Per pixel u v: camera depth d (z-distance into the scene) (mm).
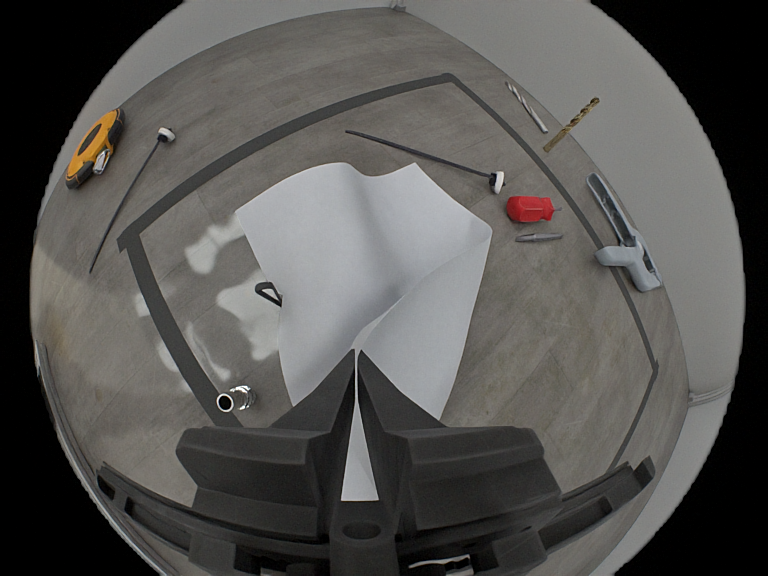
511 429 50
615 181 365
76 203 167
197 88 242
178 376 178
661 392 305
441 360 172
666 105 161
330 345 159
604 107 289
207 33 230
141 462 145
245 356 196
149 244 193
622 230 336
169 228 201
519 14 258
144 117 215
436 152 284
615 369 278
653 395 295
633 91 212
